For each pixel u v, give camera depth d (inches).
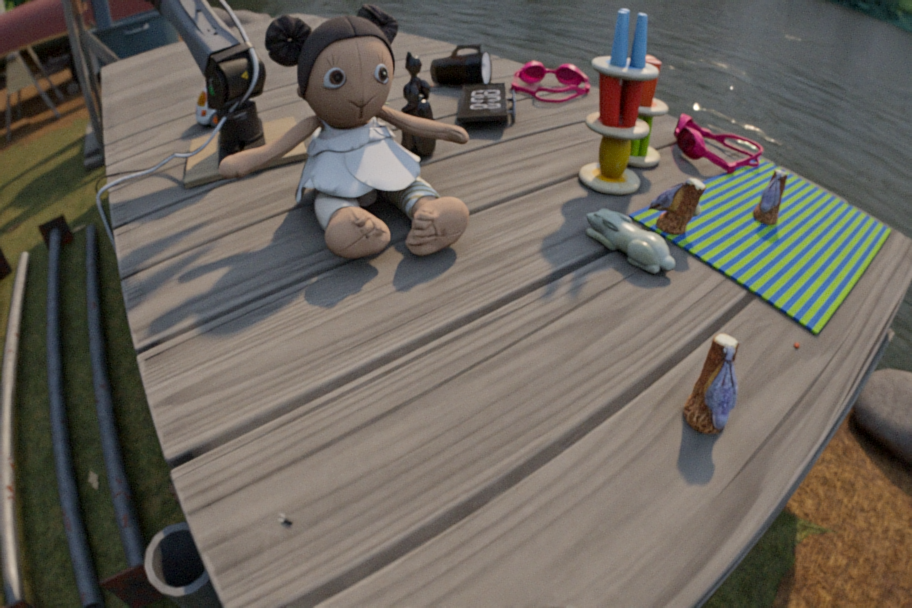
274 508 12.21
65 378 42.75
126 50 81.78
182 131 33.87
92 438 37.59
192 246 21.70
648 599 10.36
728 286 19.22
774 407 14.54
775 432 13.81
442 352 16.57
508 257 20.51
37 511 31.28
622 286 19.15
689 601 10.21
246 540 11.45
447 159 27.65
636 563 11.10
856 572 27.93
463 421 14.50
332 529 11.86
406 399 15.10
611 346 16.73
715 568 10.78
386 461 13.46
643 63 20.86
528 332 17.26
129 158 30.74
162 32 85.41
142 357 16.18
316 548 11.44
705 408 13.72
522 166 26.96
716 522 11.76
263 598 10.32
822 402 14.56
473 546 11.63
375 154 21.31
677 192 20.81
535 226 22.29
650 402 14.94
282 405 14.94
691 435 13.94
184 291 19.04
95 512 32.21
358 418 14.55
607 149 23.95
